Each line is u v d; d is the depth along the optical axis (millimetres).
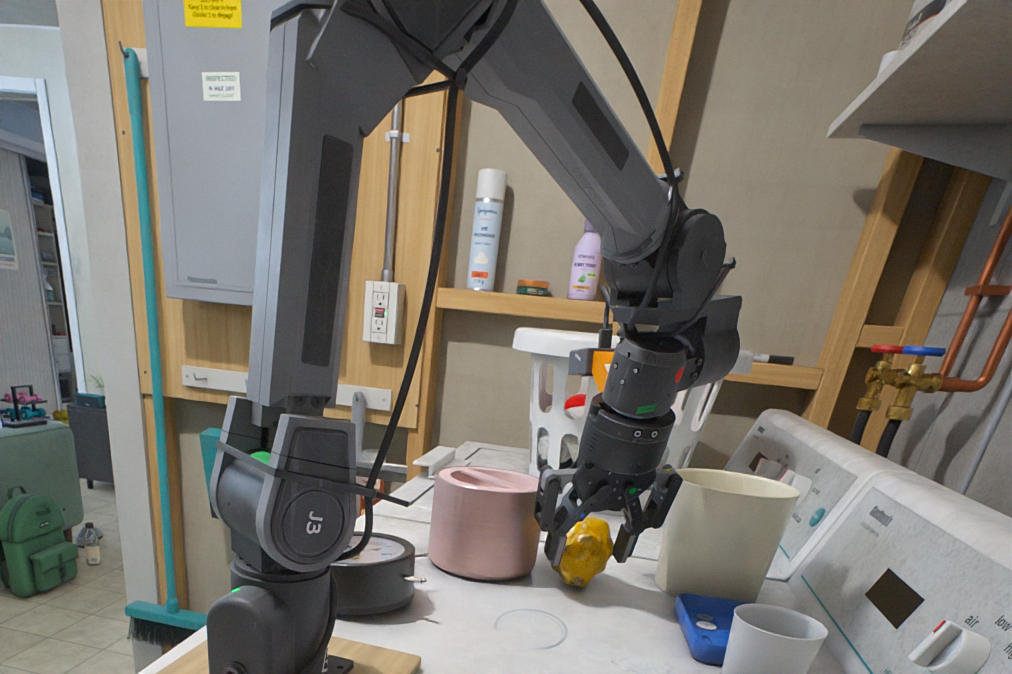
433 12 326
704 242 508
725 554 684
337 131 338
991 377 962
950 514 577
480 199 1351
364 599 595
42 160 5587
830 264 1299
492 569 710
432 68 337
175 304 1572
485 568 709
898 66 861
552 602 687
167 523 1750
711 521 677
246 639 410
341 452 392
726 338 584
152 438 1741
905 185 1173
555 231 1392
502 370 1527
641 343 559
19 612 2628
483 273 1400
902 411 996
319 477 391
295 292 360
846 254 1287
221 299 1421
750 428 1445
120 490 1816
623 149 444
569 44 396
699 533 689
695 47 1227
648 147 1241
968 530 540
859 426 1139
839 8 1164
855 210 1259
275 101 342
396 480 1557
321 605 445
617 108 1287
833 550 736
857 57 1181
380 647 539
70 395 6729
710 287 533
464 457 1339
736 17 1199
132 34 1374
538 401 998
